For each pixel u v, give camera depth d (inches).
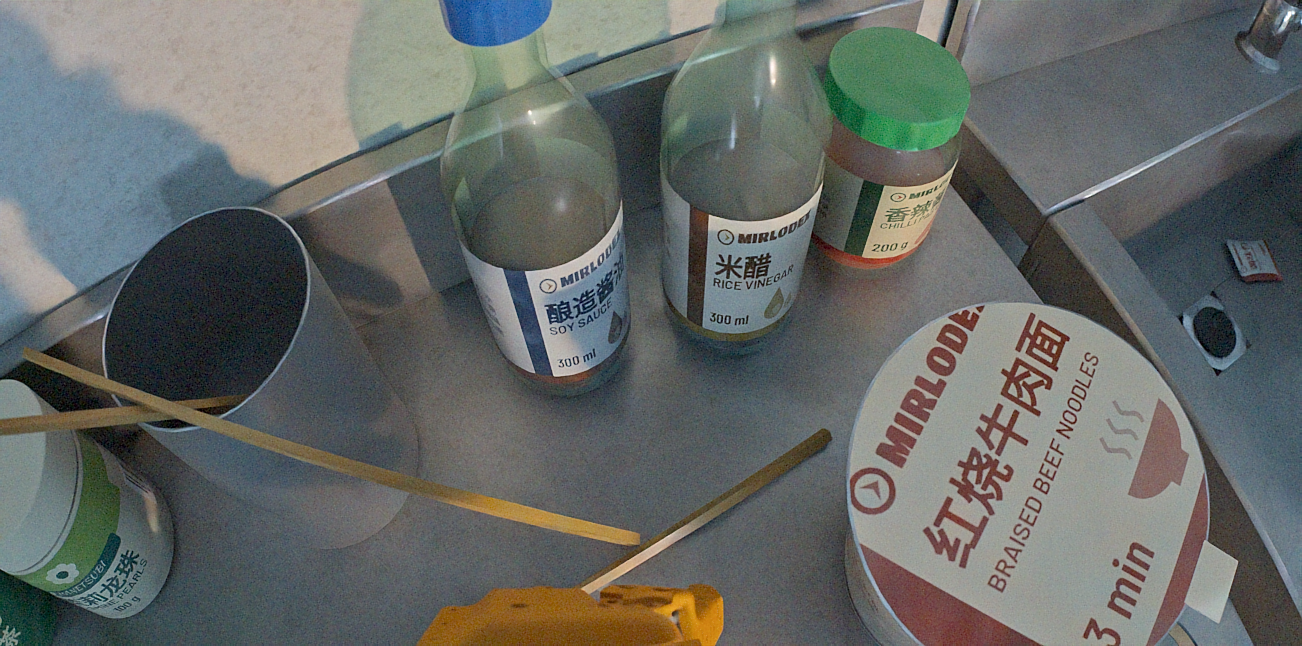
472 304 14.99
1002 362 9.92
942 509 8.98
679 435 13.70
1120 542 8.65
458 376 14.25
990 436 9.42
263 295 11.61
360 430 10.88
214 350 11.62
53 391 11.39
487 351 14.50
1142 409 9.53
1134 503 8.89
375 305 14.44
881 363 14.33
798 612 12.17
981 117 17.45
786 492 13.18
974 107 17.60
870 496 9.08
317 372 9.42
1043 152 16.96
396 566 12.52
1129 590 8.33
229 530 12.70
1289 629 11.82
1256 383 22.56
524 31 7.99
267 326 12.25
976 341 10.07
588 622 7.13
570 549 12.72
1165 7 18.72
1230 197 24.79
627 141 14.14
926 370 9.88
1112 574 8.45
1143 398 9.61
